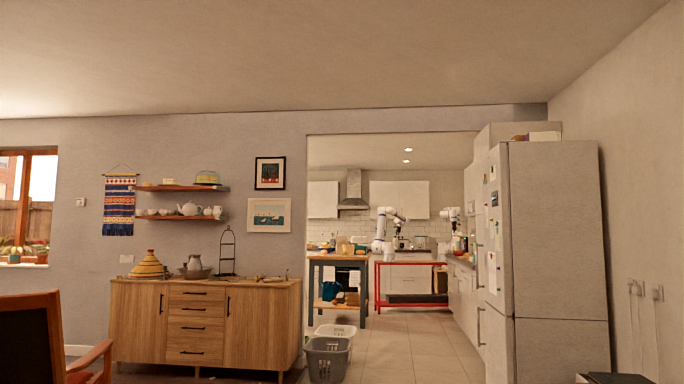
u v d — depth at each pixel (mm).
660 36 1997
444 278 7146
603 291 2429
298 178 3677
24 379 1643
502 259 2533
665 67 1961
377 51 2502
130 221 3846
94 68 2813
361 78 2952
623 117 2319
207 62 2693
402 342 4317
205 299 3227
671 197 1923
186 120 3889
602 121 2551
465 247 5205
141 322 3277
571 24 2153
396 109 3625
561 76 2877
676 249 1890
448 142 5074
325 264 5052
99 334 3769
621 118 2339
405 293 6646
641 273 2157
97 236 3881
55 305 1594
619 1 1934
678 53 1872
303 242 3606
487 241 2928
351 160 6468
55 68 2820
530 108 3470
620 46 2347
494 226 2723
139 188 3569
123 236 3845
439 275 7163
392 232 7348
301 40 2366
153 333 3254
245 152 3773
